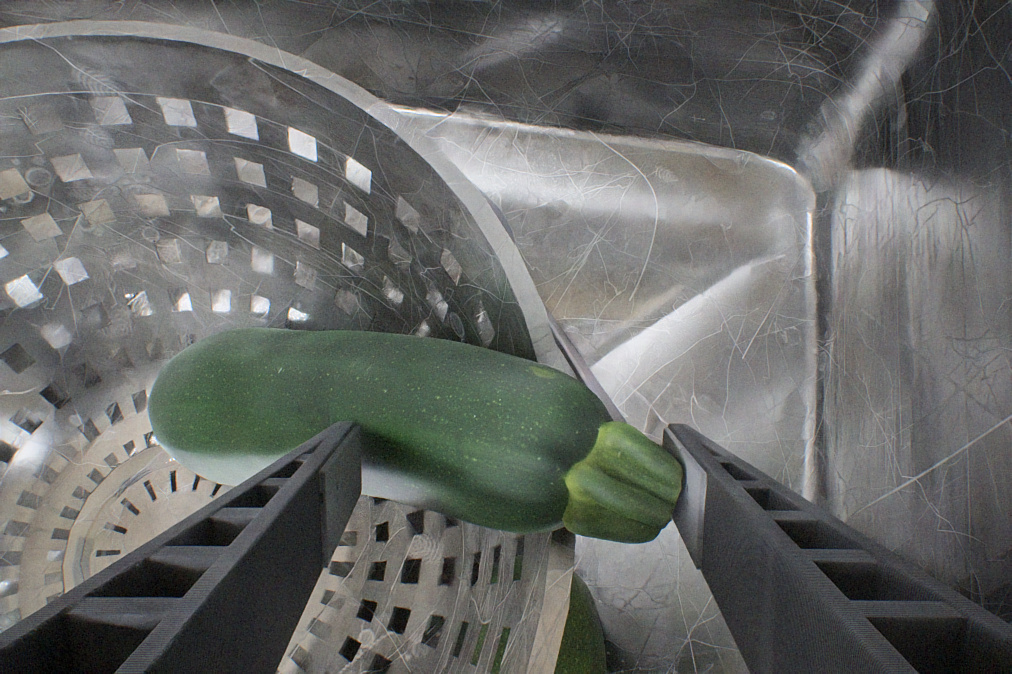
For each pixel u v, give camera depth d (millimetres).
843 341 271
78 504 272
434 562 236
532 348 181
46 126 336
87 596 82
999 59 193
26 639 74
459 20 289
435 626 258
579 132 334
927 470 199
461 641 217
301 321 301
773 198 323
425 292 232
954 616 80
